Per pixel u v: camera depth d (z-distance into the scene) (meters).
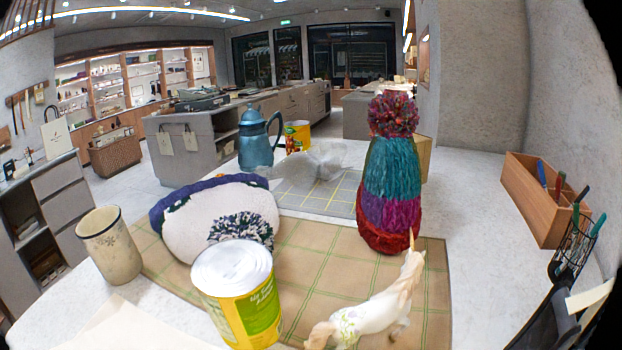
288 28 7.092
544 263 0.245
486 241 0.332
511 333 0.173
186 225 0.348
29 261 1.106
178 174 2.608
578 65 0.239
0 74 0.660
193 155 2.386
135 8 3.368
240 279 0.193
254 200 0.406
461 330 0.206
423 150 0.490
